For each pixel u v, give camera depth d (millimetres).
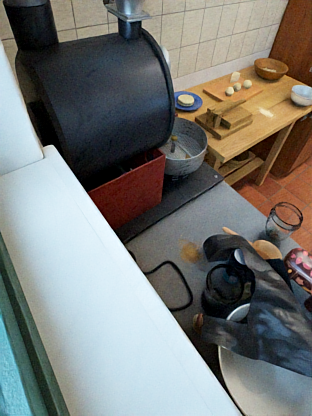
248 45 1660
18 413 138
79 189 330
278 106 1454
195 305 634
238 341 505
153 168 669
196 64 1459
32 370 172
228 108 1229
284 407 490
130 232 736
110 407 190
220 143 1186
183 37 1281
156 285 661
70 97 426
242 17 1465
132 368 207
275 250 712
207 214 826
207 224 800
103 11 964
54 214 302
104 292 246
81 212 306
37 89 414
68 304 236
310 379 490
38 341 201
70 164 476
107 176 879
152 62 508
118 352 214
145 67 499
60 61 431
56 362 206
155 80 512
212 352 569
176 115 976
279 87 1617
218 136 1197
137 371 206
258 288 531
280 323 516
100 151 499
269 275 575
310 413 447
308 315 636
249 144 1204
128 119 500
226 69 1666
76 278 253
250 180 2230
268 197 2111
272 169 2274
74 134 443
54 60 429
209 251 690
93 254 271
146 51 507
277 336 513
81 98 436
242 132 1258
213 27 1369
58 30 906
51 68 420
